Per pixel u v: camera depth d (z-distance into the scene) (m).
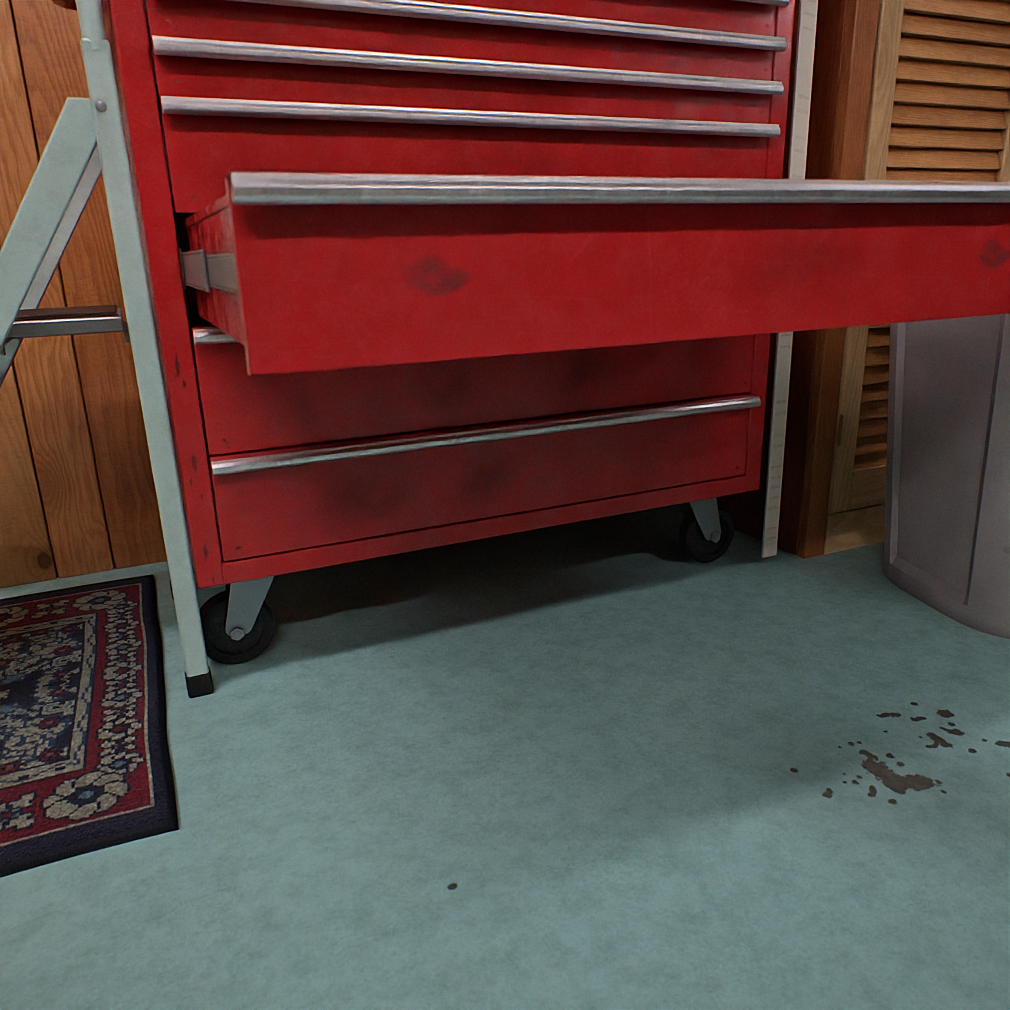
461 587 1.296
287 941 0.634
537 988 0.588
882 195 0.620
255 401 0.927
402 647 1.104
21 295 0.826
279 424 0.945
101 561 1.397
